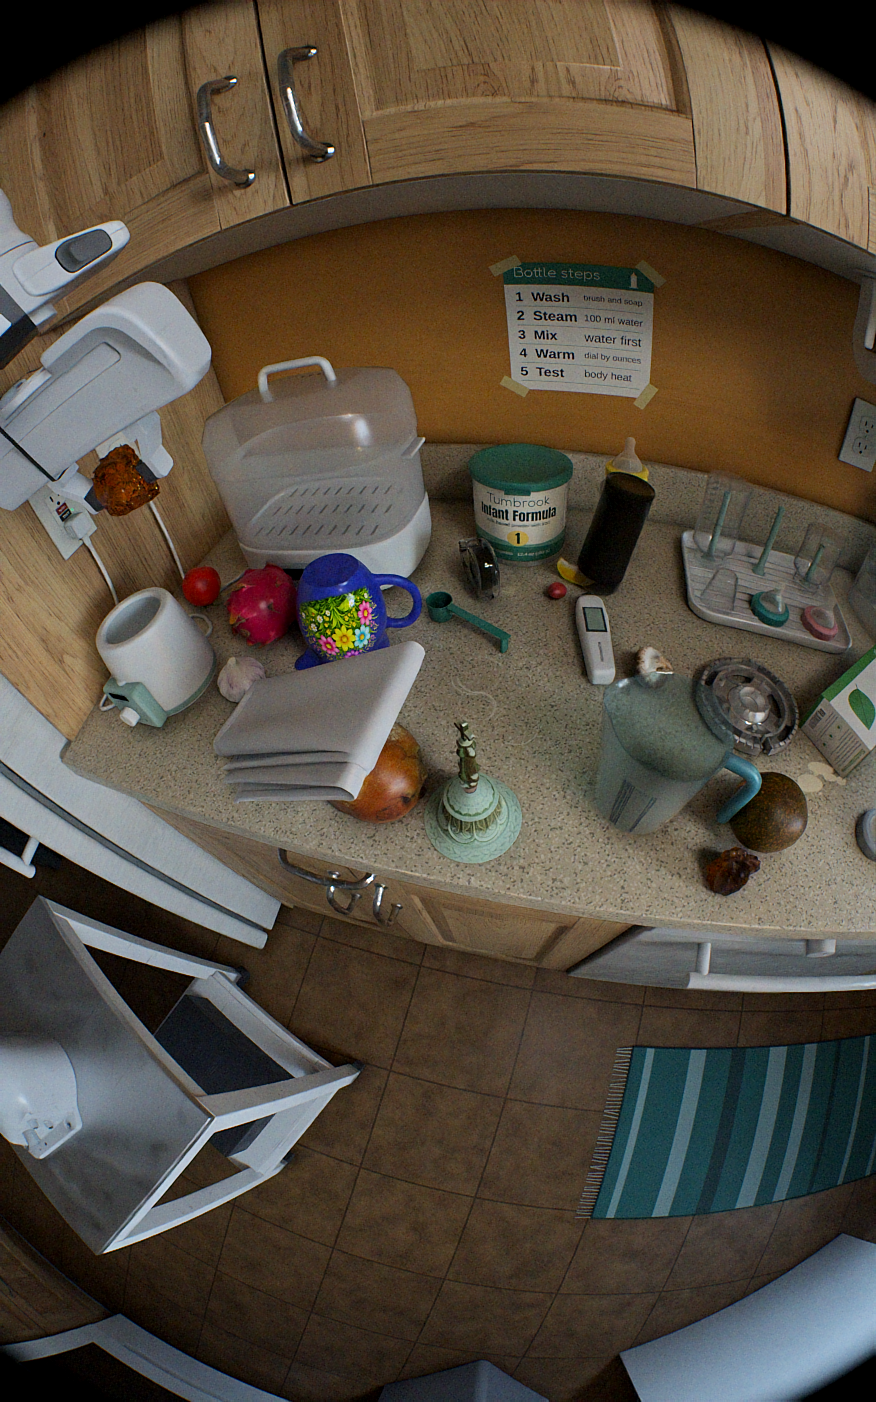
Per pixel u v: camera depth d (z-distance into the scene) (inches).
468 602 23.55
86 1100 14.69
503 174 6.93
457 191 9.36
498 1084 38.36
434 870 16.10
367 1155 34.61
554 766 17.90
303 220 11.02
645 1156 31.17
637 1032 39.46
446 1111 37.14
